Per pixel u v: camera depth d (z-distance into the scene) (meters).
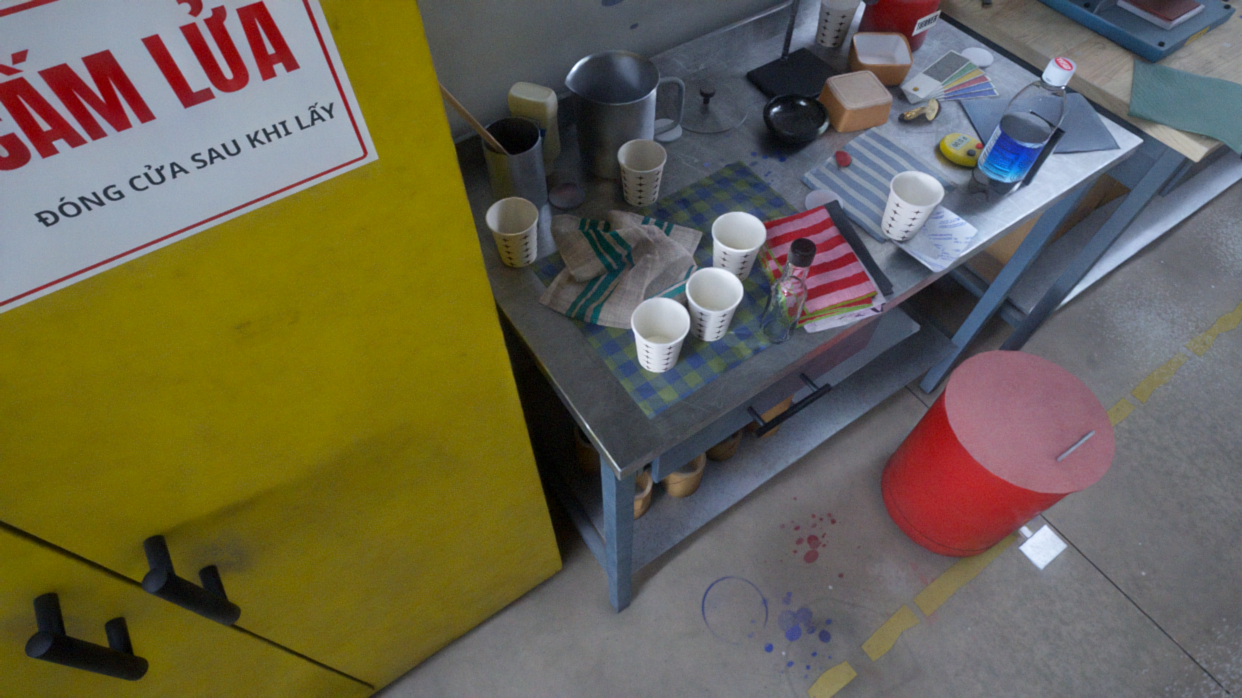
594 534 1.421
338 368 0.618
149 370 0.502
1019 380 1.357
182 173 0.414
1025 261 1.389
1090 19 1.386
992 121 1.158
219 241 0.461
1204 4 1.396
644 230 1.000
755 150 1.125
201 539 0.680
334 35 0.409
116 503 0.578
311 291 0.537
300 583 0.858
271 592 0.833
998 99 1.191
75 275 0.421
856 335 1.017
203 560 0.707
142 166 0.398
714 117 1.164
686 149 1.128
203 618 0.786
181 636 0.786
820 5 1.250
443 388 0.735
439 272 0.604
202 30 0.367
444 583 1.138
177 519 0.638
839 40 1.273
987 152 1.008
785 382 0.980
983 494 1.337
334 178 0.477
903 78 1.201
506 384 0.803
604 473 0.914
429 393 0.727
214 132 0.408
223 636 0.842
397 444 0.761
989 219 1.036
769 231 0.996
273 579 0.814
